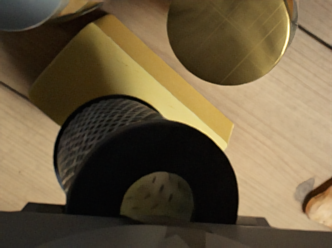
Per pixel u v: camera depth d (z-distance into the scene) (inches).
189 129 9.00
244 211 17.65
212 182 9.04
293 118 17.03
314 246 7.40
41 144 17.62
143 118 9.92
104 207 8.47
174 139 8.87
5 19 12.51
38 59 17.14
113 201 8.52
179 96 15.71
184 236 3.90
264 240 7.42
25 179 17.86
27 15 12.46
